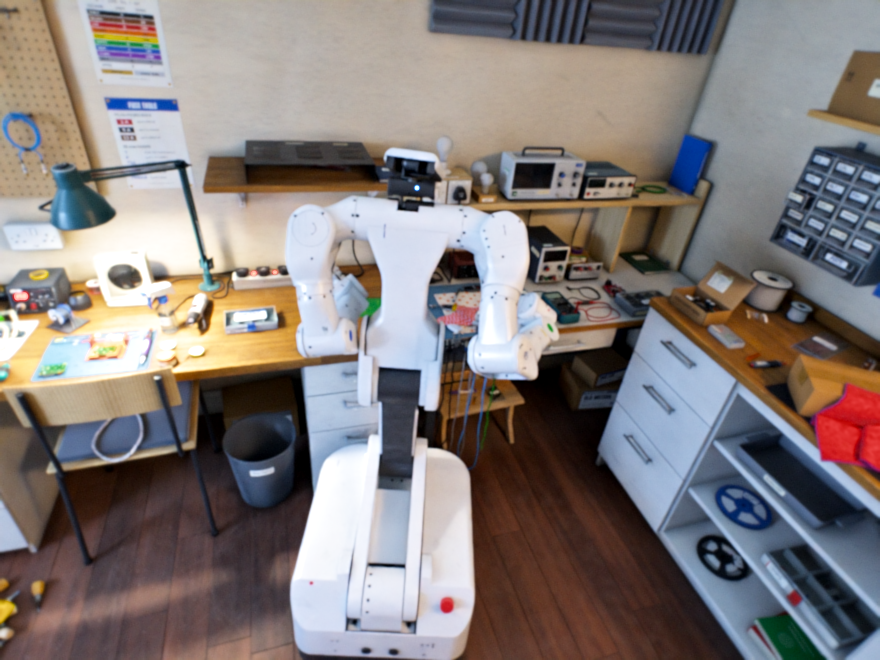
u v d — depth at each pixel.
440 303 2.022
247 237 2.030
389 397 1.393
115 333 1.676
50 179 1.705
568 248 2.176
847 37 1.697
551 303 2.028
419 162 1.163
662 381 1.884
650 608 1.846
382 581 1.448
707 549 1.931
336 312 1.258
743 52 2.063
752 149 2.064
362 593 1.438
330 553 1.502
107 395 1.459
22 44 1.499
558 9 1.866
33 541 1.798
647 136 2.313
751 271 1.916
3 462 1.663
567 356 2.948
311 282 1.197
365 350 1.347
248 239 2.035
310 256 1.169
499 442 2.450
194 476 2.132
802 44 1.838
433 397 1.378
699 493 1.828
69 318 1.684
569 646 1.713
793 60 1.874
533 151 2.188
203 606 1.711
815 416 1.370
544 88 2.050
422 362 1.359
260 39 1.680
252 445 2.104
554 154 2.051
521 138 2.139
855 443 1.316
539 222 2.398
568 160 1.983
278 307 1.897
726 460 1.822
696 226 2.375
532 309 1.420
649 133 2.307
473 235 1.198
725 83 2.156
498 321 1.140
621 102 2.183
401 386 1.378
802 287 1.920
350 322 1.300
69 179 1.283
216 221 1.960
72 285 1.892
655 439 1.951
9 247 1.802
